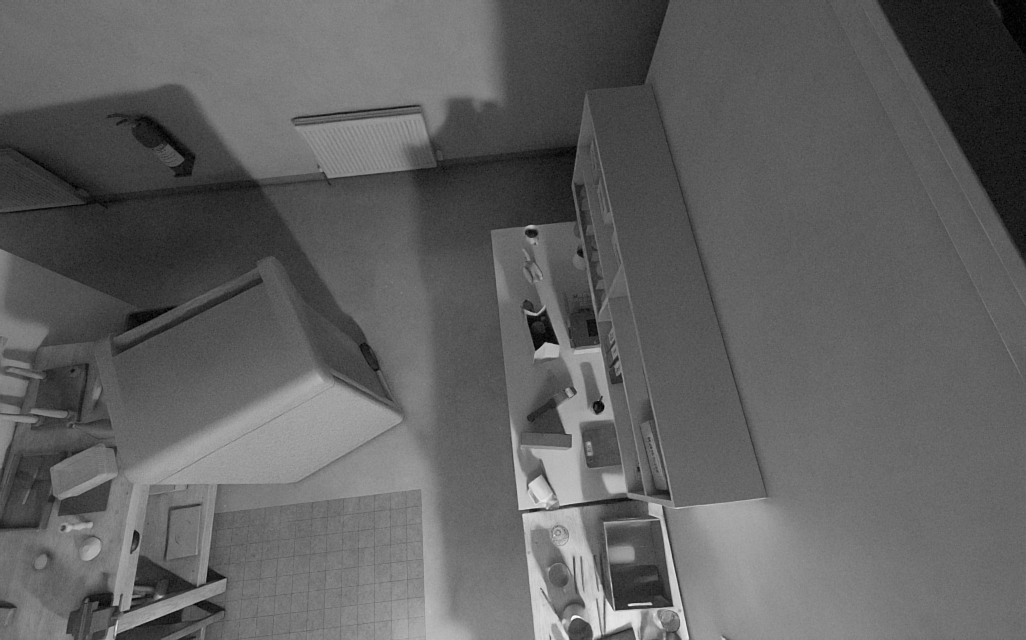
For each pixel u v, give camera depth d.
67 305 2.555
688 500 1.153
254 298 1.986
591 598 1.937
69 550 2.027
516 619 2.643
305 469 2.791
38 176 3.248
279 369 1.863
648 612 1.915
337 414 2.285
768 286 1.047
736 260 1.178
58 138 3.075
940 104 0.582
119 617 1.887
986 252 0.553
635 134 1.565
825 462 0.915
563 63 2.956
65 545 2.035
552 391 2.213
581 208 2.092
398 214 3.633
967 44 0.618
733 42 1.080
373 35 2.629
